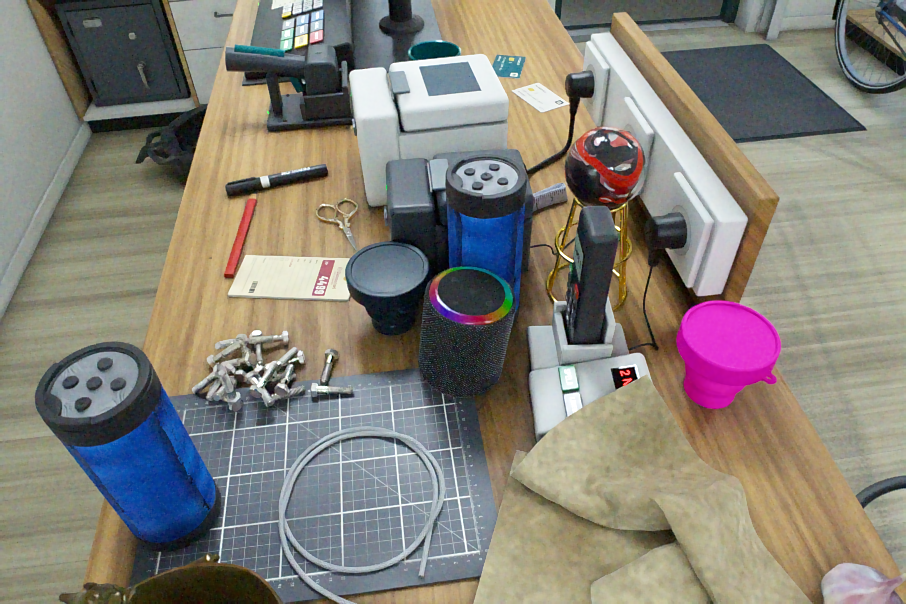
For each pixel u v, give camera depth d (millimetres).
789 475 580
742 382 573
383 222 851
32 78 2418
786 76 3088
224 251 817
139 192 2537
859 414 1736
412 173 731
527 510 560
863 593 465
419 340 705
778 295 2061
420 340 635
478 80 822
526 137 990
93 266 2232
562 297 746
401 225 699
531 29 1271
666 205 691
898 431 1695
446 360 603
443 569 526
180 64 2767
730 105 2899
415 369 673
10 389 1859
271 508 566
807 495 566
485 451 606
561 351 639
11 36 2297
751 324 604
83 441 424
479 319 572
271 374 638
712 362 570
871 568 485
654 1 3455
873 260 2168
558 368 632
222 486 582
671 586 488
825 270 2138
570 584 514
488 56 1190
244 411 640
